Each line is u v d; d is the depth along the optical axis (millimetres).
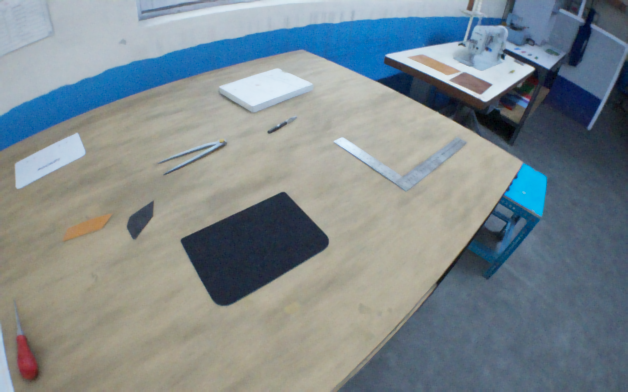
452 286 1313
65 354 291
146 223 459
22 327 299
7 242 394
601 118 3372
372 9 1326
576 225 1647
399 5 1435
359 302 389
